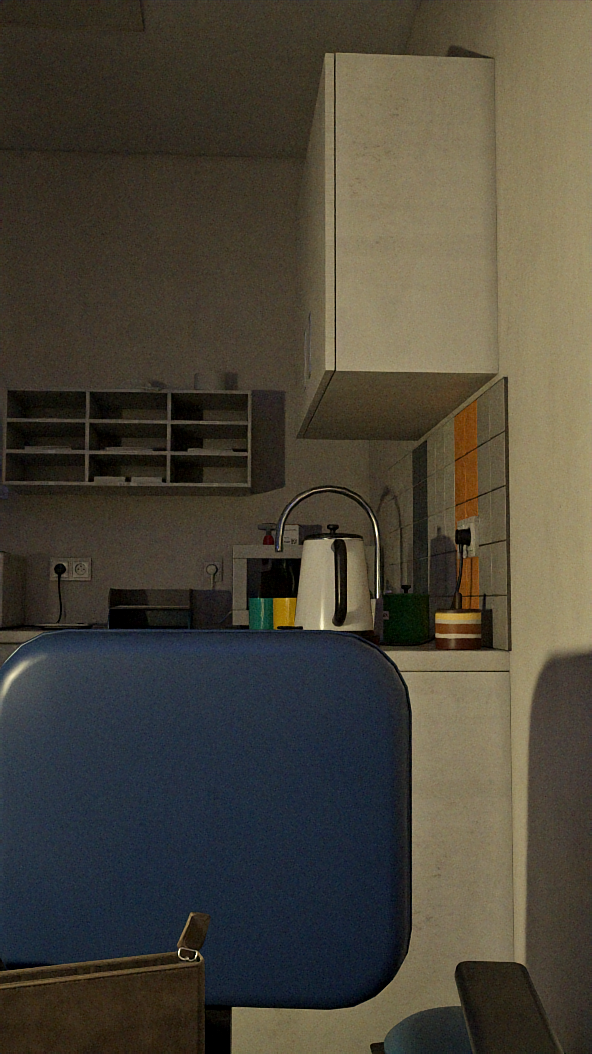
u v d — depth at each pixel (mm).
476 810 1792
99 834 1005
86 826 1006
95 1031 720
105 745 1003
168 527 3537
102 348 3566
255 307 3614
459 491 2182
